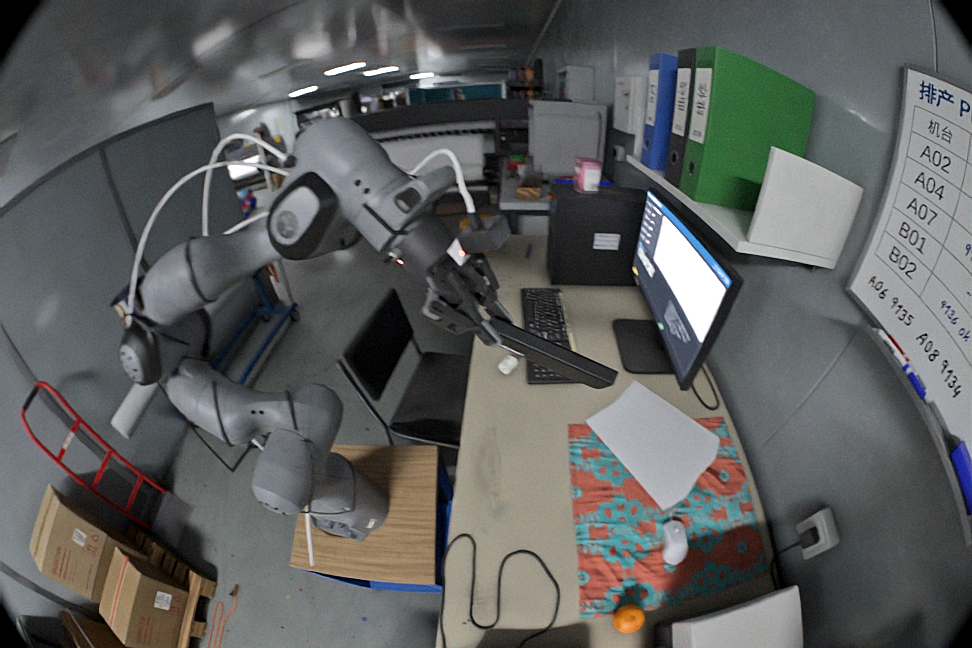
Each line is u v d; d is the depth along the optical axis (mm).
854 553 214
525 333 395
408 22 3340
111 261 913
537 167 1852
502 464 695
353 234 416
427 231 338
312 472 436
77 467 574
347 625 852
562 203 989
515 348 435
